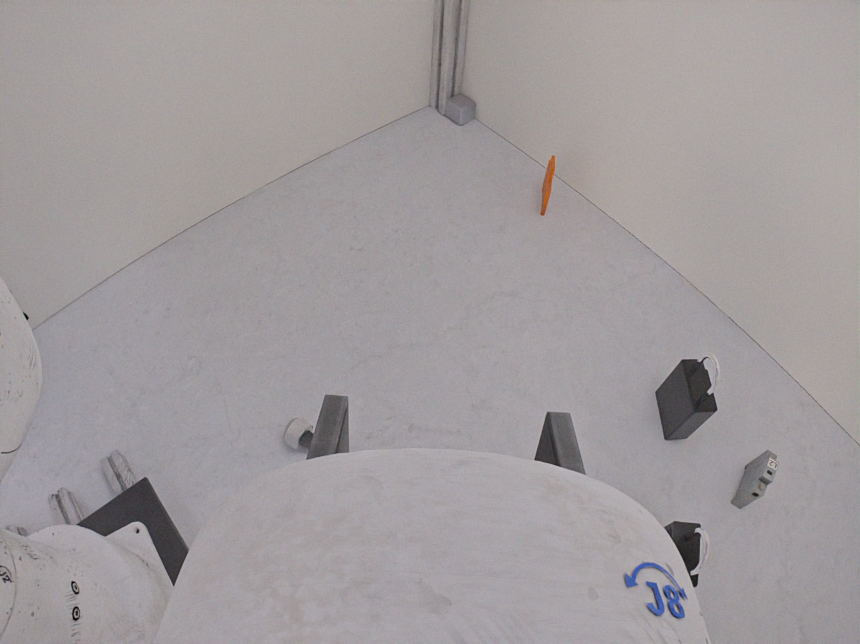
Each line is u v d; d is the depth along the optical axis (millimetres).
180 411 461
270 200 605
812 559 390
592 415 473
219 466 435
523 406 476
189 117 483
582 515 59
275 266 553
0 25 302
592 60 499
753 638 356
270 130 566
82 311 515
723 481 437
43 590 211
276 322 516
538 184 632
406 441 456
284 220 588
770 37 338
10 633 186
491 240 580
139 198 505
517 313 530
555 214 606
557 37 515
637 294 548
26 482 408
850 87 310
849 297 396
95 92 392
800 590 376
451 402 477
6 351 162
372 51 580
